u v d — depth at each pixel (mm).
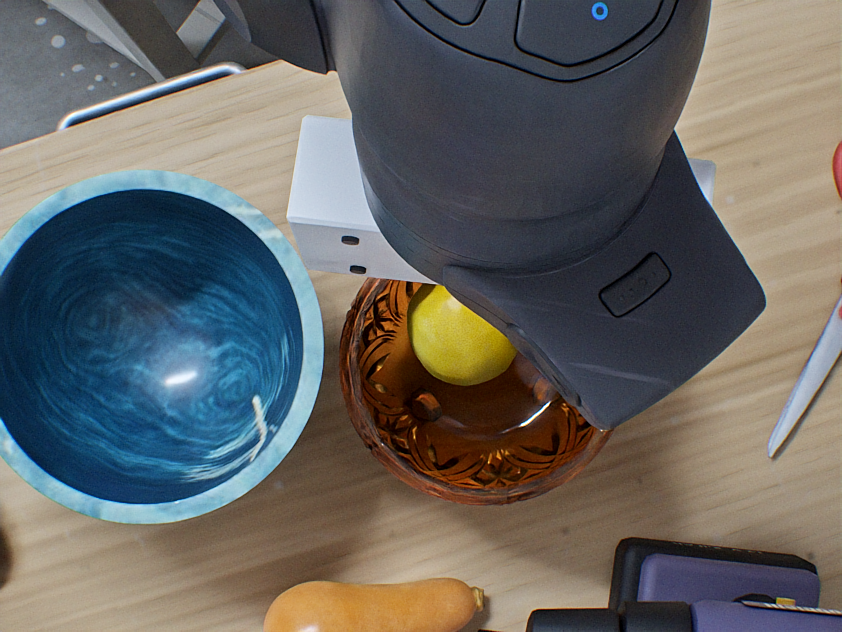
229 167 867
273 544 860
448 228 404
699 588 791
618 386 432
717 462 864
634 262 432
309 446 862
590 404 432
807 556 863
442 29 299
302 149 498
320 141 499
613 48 305
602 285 431
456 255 418
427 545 861
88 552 859
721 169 870
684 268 435
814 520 864
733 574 793
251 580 859
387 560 860
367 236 501
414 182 369
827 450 865
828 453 865
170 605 858
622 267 431
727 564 797
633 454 864
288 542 860
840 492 865
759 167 871
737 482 864
